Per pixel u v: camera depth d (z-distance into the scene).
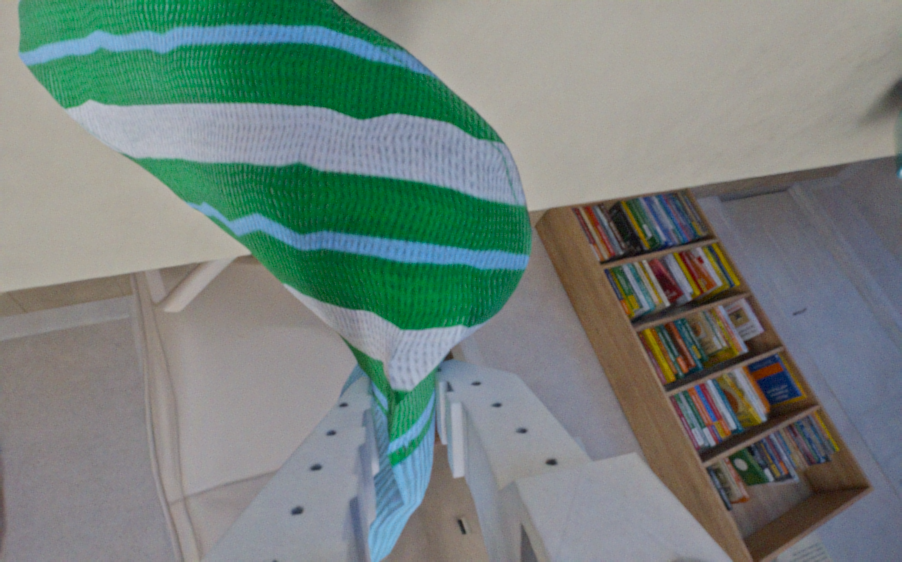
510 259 0.109
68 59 0.129
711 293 2.810
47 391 1.793
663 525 0.057
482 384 0.108
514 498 0.065
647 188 0.509
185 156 0.117
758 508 2.499
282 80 0.102
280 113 0.102
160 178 0.131
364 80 0.100
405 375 0.098
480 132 0.104
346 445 0.090
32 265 0.284
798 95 0.444
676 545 0.054
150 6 0.110
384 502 0.113
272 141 0.102
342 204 0.098
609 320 2.471
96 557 1.641
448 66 0.263
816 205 3.885
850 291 3.695
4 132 0.207
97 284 1.868
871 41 0.404
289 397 1.090
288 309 1.138
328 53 0.101
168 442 0.949
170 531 0.935
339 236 0.099
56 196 0.246
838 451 2.512
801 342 3.160
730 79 0.378
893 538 2.731
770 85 0.409
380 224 0.096
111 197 0.260
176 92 0.112
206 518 0.919
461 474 0.108
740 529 2.415
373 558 0.120
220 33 0.104
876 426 3.173
